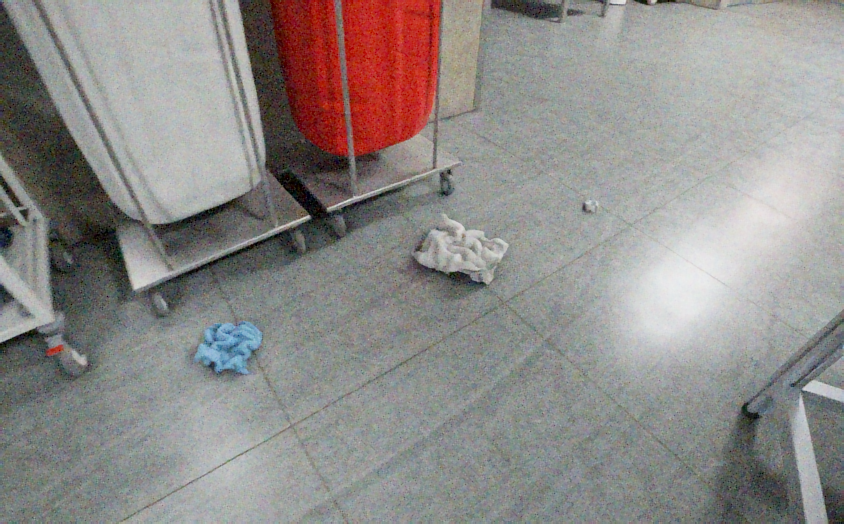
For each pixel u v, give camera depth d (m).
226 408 0.871
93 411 0.854
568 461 0.795
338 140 1.148
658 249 1.251
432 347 0.992
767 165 1.666
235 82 0.876
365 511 0.731
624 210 1.395
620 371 0.941
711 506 0.724
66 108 0.733
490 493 0.754
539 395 0.900
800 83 2.511
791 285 1.143
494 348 0.990
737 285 1.142
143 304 1.079
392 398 0.897
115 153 0.774
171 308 1.070
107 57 0.698
